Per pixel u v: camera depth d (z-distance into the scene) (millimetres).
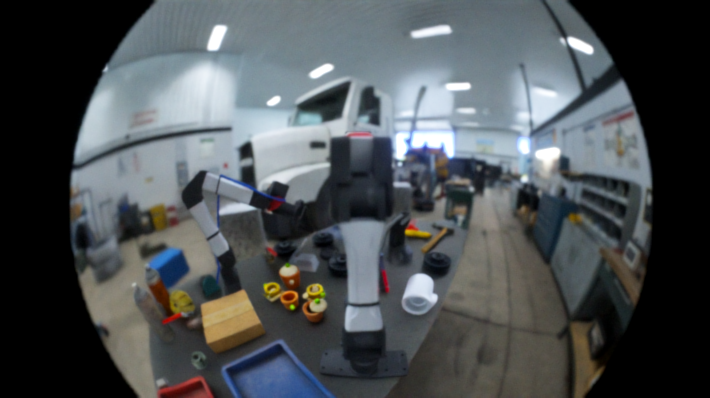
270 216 1910
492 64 4004
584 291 520
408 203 2922
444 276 609
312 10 2448
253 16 2054
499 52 3117
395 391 675
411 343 349
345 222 242
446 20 2560
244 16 1911
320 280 613
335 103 3809
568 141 1502
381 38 3998
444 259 679
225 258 481
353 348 256
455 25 2662
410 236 963
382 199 242
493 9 1403
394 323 420
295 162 2538
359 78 7338
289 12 2337
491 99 7422
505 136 13841
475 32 2657
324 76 6906
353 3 2342
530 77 3568
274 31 3016
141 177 2160
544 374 332
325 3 2257
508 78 4523
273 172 2322
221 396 133
